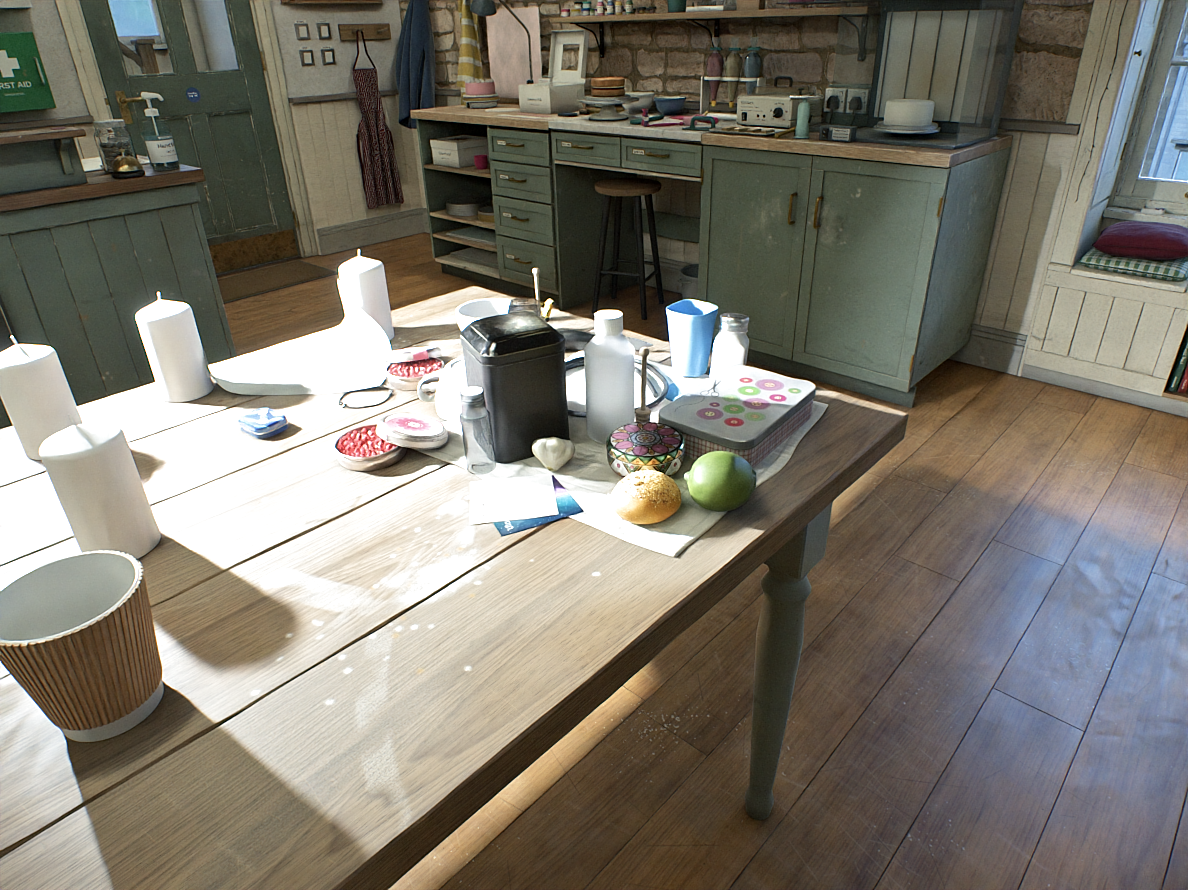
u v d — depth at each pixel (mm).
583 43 3637
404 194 5215
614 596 684
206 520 803
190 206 2257
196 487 864
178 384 1053
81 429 695
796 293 2862
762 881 1251
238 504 829
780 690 1180
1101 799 1367
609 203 3501
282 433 976
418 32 4525
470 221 4059
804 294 2841
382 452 886
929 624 1786
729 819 1352
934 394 2889
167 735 554
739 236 2947
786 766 1447
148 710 569
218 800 506
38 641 486
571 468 883
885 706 1570
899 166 2437
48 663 497
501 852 1305
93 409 1051
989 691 1598
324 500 833
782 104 2883
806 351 2932
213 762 533
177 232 2251
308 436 968
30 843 479
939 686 1614
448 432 967
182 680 602
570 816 1363
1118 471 2369
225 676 605
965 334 3021
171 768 529
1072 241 2723
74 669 507
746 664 1683
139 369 2290
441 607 675
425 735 551
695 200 3781
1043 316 2873
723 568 718
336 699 583
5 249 1954
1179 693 1579
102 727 544
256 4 4185
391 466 896
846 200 2604
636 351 1201
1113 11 2405
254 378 1133
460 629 649
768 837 1322
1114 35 2425
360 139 4814
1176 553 1997
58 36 3594
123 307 2205
